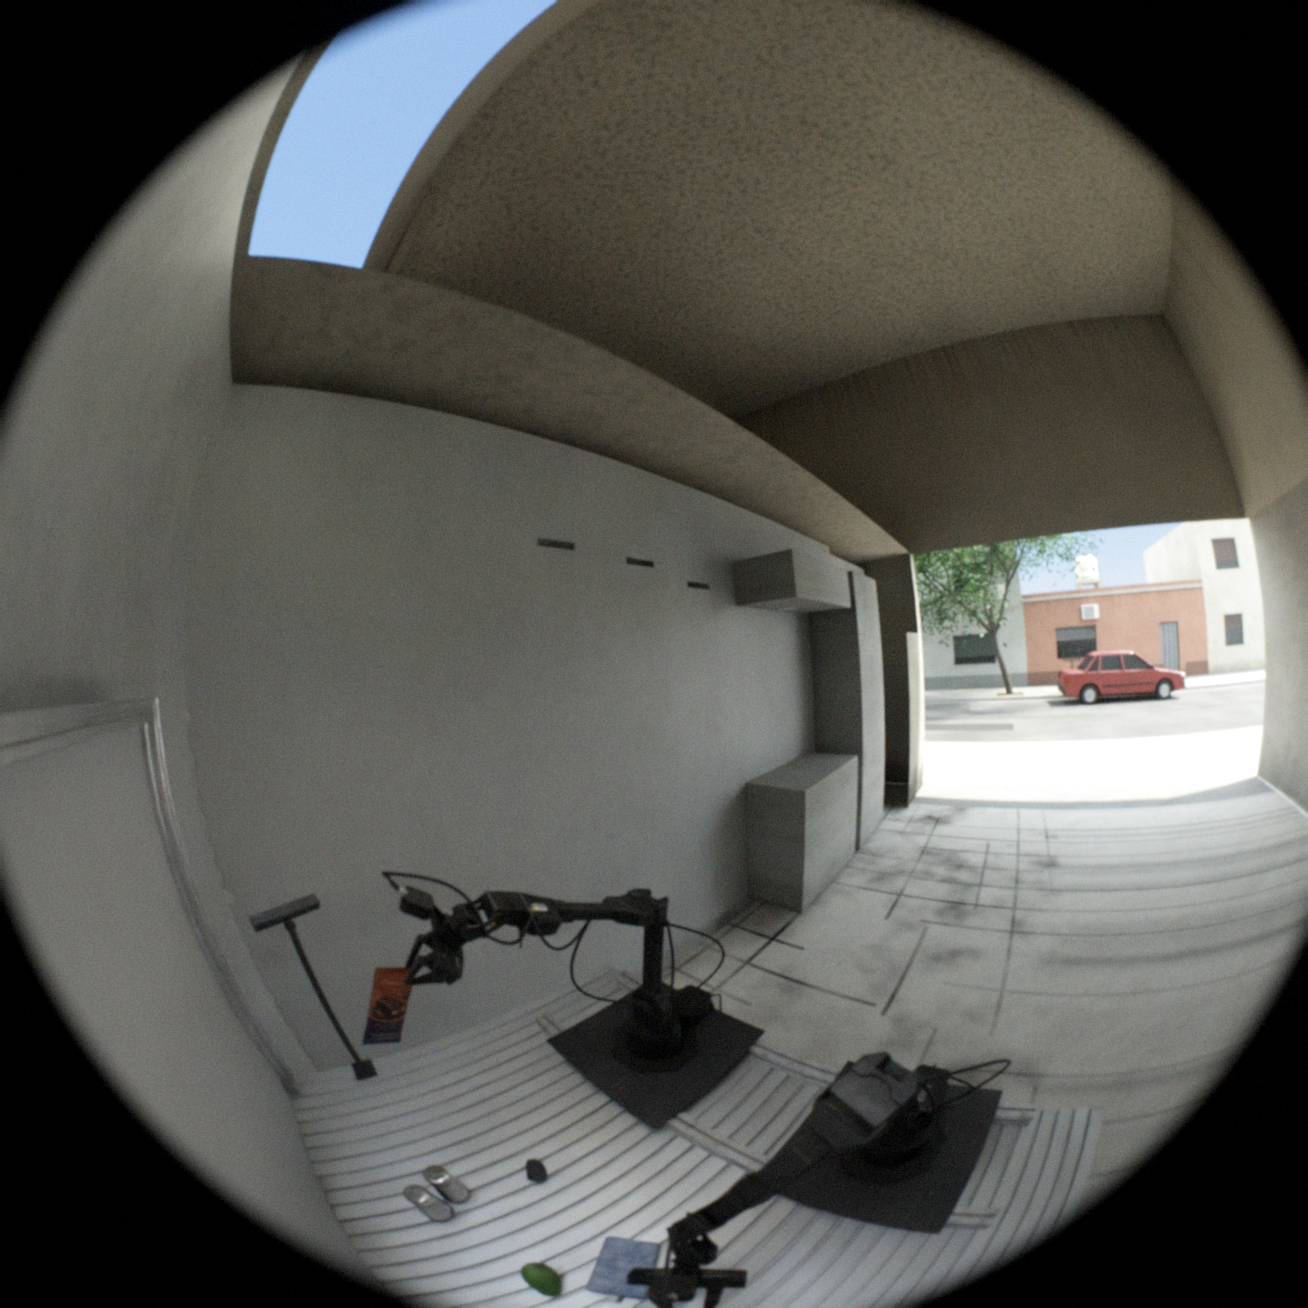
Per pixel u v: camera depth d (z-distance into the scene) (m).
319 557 1.127
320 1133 0.258
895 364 4.717
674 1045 0.705
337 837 1.099
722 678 2.649
